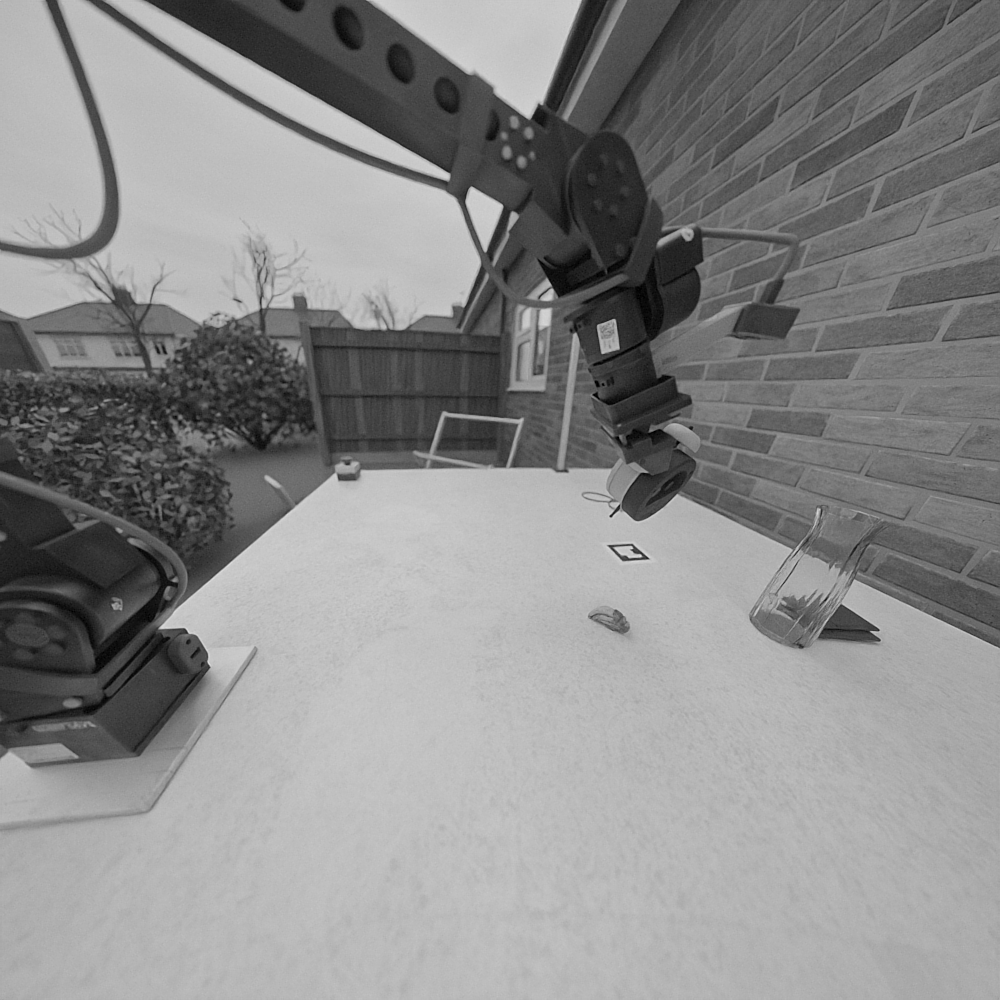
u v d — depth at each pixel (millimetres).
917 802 215
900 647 373
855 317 614
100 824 188
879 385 586
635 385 245
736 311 211
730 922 163
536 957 151
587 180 168
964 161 450
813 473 718
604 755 254
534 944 155
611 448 1654
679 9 953
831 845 194
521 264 2988
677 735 270
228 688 288
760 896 172
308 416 4422
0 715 178
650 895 174
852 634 380
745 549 639
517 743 263
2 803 186
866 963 147
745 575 539
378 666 335
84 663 185
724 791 227
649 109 1139
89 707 201
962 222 461
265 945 149
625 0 957
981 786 224
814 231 668
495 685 320
